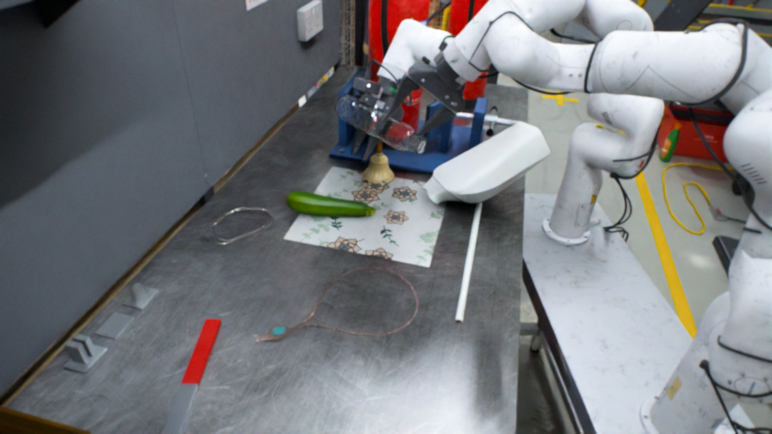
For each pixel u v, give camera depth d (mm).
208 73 1072
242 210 1135
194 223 1087
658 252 2455
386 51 1163
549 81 827
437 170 1244
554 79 824
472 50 822
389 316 896
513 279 992
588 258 1266
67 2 642
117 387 752
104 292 880
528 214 1412
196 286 932
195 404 736
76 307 821
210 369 786
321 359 812
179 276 951
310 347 831
